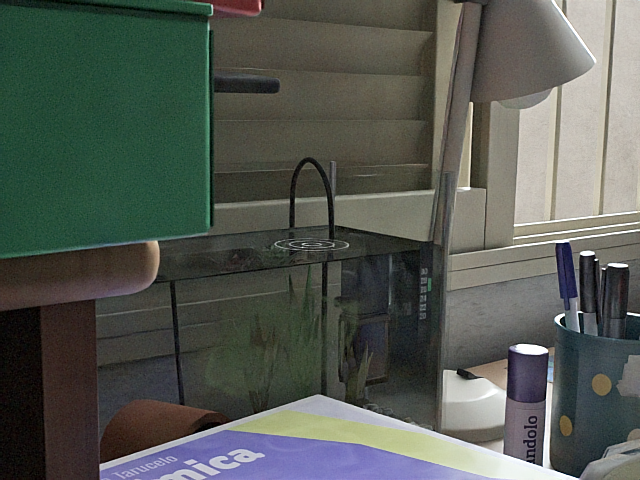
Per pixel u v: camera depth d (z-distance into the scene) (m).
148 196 0.197
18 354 0.251
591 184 4.009
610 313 0.580
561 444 0.574
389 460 0.421
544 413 0.520
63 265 0.223
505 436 0.528
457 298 0.826
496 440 0.636
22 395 0.251
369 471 0.407
